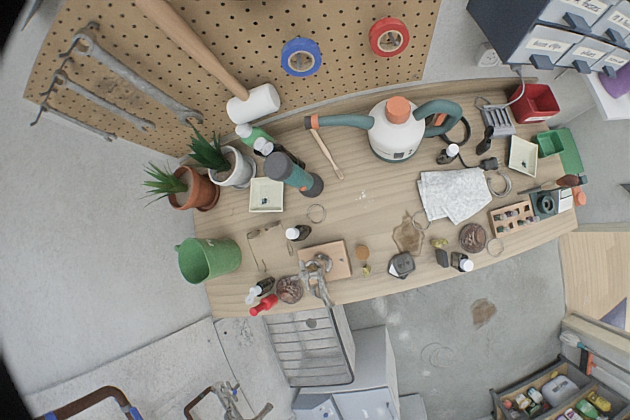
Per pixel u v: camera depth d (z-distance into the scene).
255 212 0.487
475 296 1.294
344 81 0.379
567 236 1.329
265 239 0.479
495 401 1.064
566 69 0.427
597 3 0.098
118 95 0.156
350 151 0.502
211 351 0.397
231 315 0.455
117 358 0.144
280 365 0.675
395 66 0.366
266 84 0.295
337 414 0.629
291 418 0.540
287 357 0.738
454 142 0.480
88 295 0.137
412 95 0.495
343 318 0.842
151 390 0.175
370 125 0.392
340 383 0.653
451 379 1.217
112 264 0.215
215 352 0.409
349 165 0.498
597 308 1.242
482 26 0.239
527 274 1.303
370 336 1.146
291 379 0.689
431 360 1.242
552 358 1.205
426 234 0.478
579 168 0.908
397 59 0.347
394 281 0.466
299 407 0.586
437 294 1.300
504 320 1.267
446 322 1.275
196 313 0.416
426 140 0.504
